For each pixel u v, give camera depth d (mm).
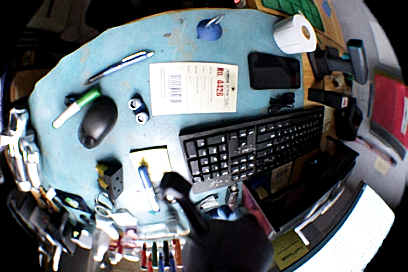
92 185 226
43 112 129
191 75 191
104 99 169
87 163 205
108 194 202
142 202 273
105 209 198
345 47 248
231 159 244
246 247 64
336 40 217
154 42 159
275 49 197
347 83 272
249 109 236
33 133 121
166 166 237
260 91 227
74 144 182
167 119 212
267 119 237
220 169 249
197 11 148
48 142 156
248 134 233
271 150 259
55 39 184
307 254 117
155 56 169
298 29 130
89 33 547
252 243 67
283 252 149
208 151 230
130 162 227
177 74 186
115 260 200
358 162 332
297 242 155
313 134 284
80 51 123
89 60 138
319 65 204
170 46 167
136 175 240
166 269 345
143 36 150
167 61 176
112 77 163
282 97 234
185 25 157
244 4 195
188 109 212
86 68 141
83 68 139
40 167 132
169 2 554
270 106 244
